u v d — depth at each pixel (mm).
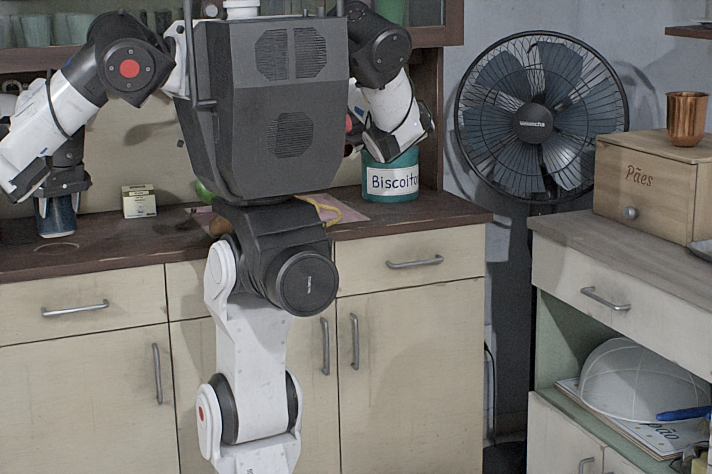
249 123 1613
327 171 1718
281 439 2068
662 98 2621
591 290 2204
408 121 1968
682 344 1949
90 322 2201
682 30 2234
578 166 2584
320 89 1642
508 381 3170
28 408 2200
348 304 2412
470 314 2541
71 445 2256
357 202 2604
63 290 2163
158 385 2255
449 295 2505
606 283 2162
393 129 1965
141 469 2330
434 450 2605
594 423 2342
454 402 2590
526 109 2536
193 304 2274
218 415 1957
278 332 1940
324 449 2489
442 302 2503
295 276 1662
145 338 2254
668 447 2190
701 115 2191
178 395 2316
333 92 1655
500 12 2844
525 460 2895
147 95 1642
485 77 2631
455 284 2503
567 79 2524
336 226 2385
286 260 1658
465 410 2608
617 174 2339
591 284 2216
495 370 3142
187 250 2230
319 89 1641
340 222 2414
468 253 2494
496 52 2870
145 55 1598
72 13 2154
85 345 2210
